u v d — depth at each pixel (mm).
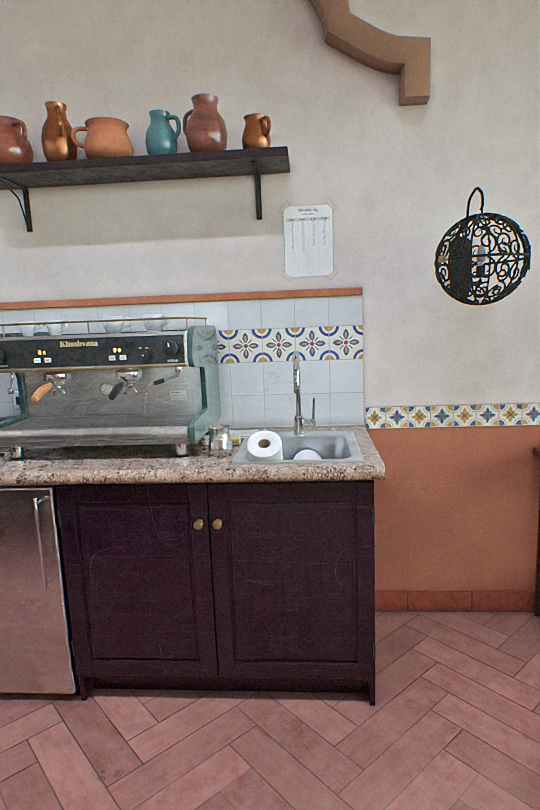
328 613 1823
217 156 2000
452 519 2413
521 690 1940
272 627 1847
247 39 2144
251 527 1792
